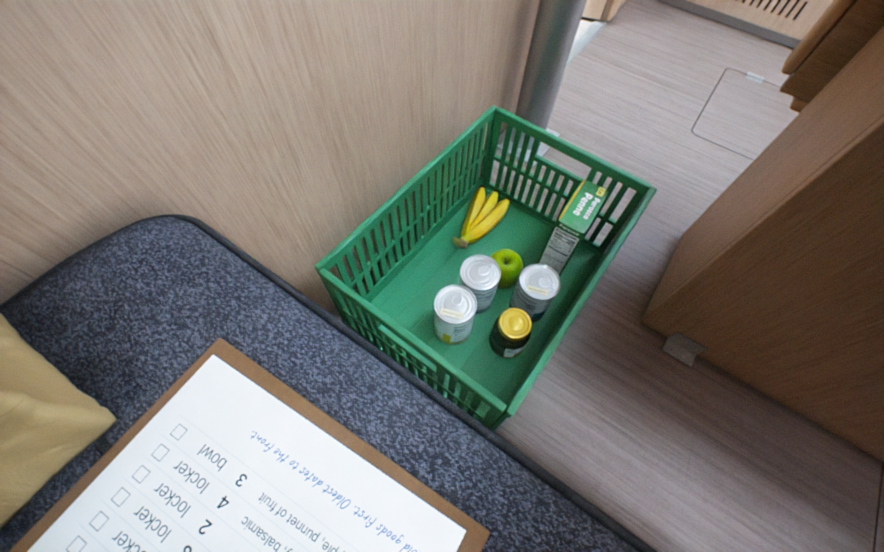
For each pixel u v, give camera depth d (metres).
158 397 0.259
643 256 0.887
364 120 0.557
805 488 0.665
